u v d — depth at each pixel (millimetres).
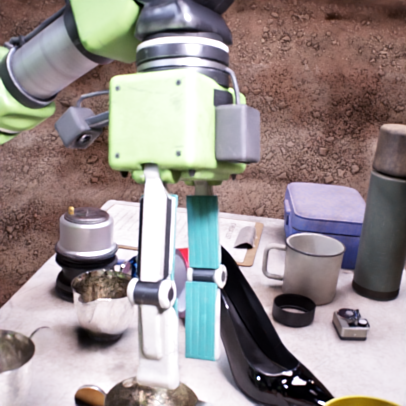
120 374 641
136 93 348
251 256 994
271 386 594
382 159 817
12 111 458
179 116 336
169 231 351
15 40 470
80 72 444
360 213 971
